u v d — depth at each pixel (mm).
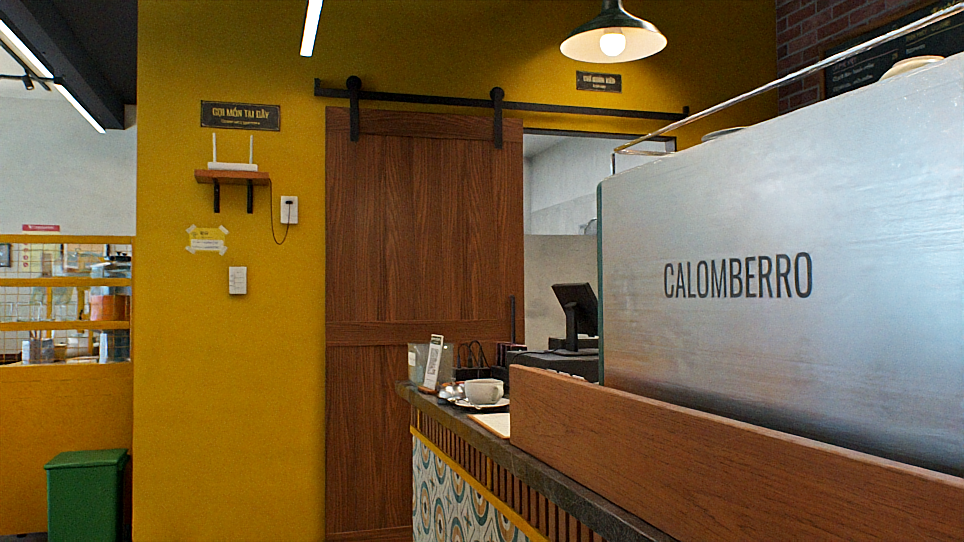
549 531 1311
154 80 3267
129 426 3502
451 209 3580
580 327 2257
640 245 1096
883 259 669
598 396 1051
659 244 1044
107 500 3183
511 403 1413
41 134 6704
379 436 3439
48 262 3463
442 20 3654
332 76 3490
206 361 3282
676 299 1001
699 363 948
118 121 6603
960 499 508
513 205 3671
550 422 1223
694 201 960
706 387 933
